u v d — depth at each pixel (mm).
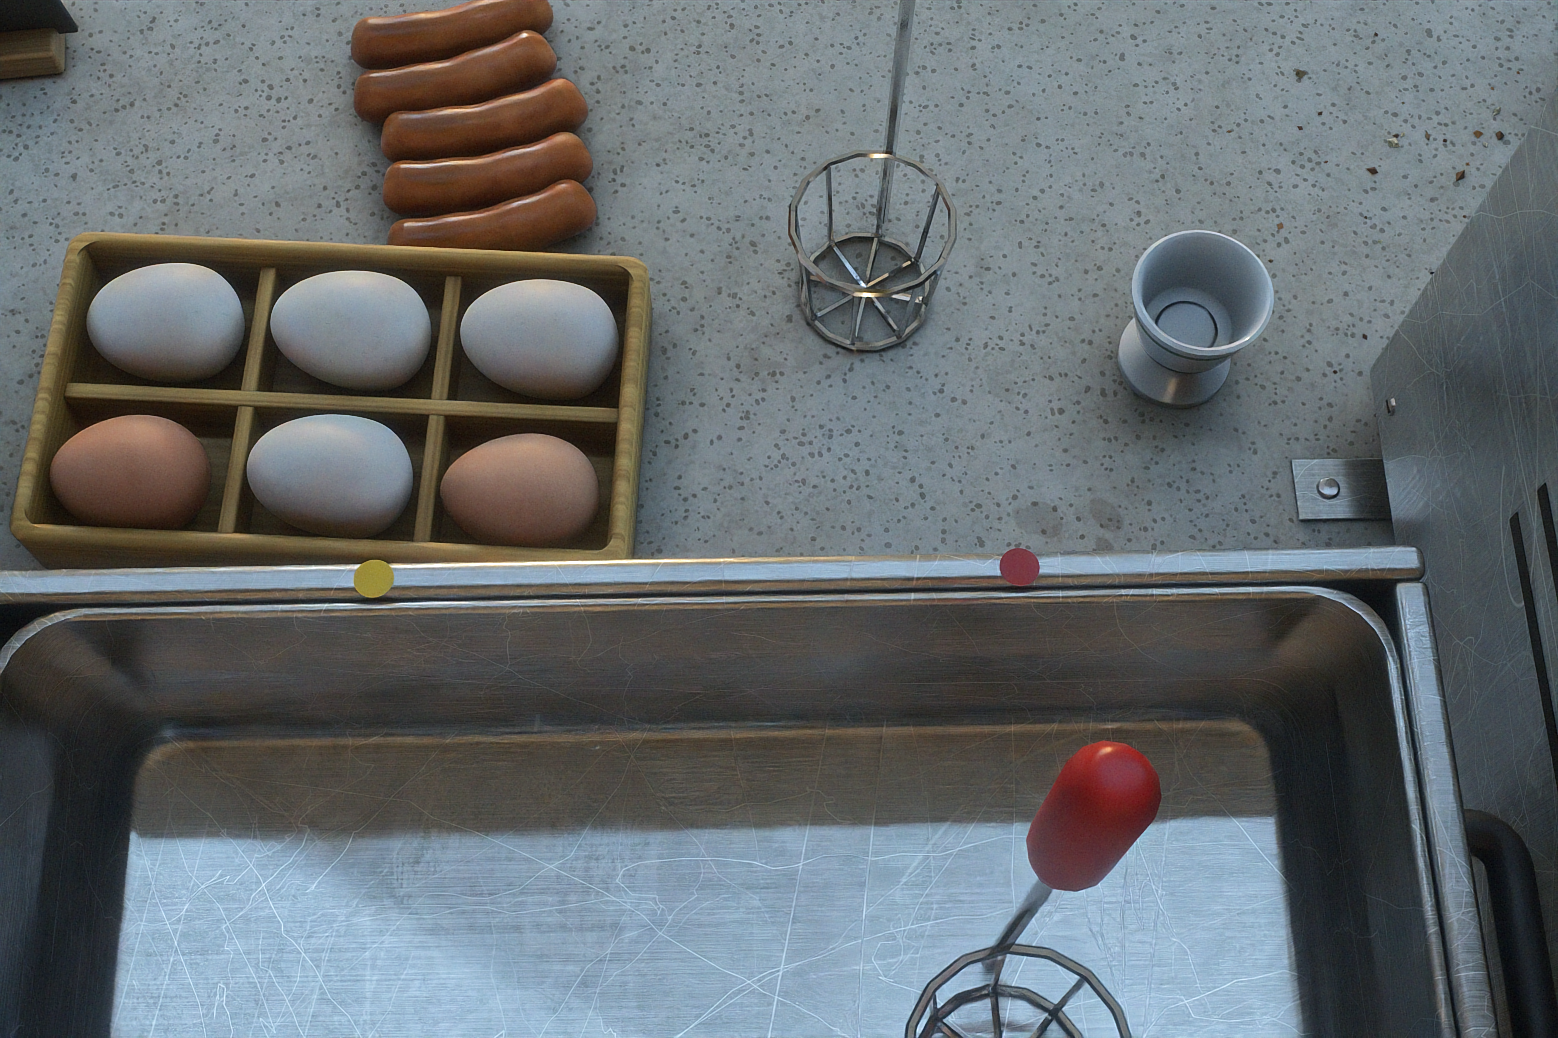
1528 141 559
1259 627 503
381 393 713
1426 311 644
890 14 787
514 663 515
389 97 746
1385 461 687
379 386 695
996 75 777
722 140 763
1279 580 484
